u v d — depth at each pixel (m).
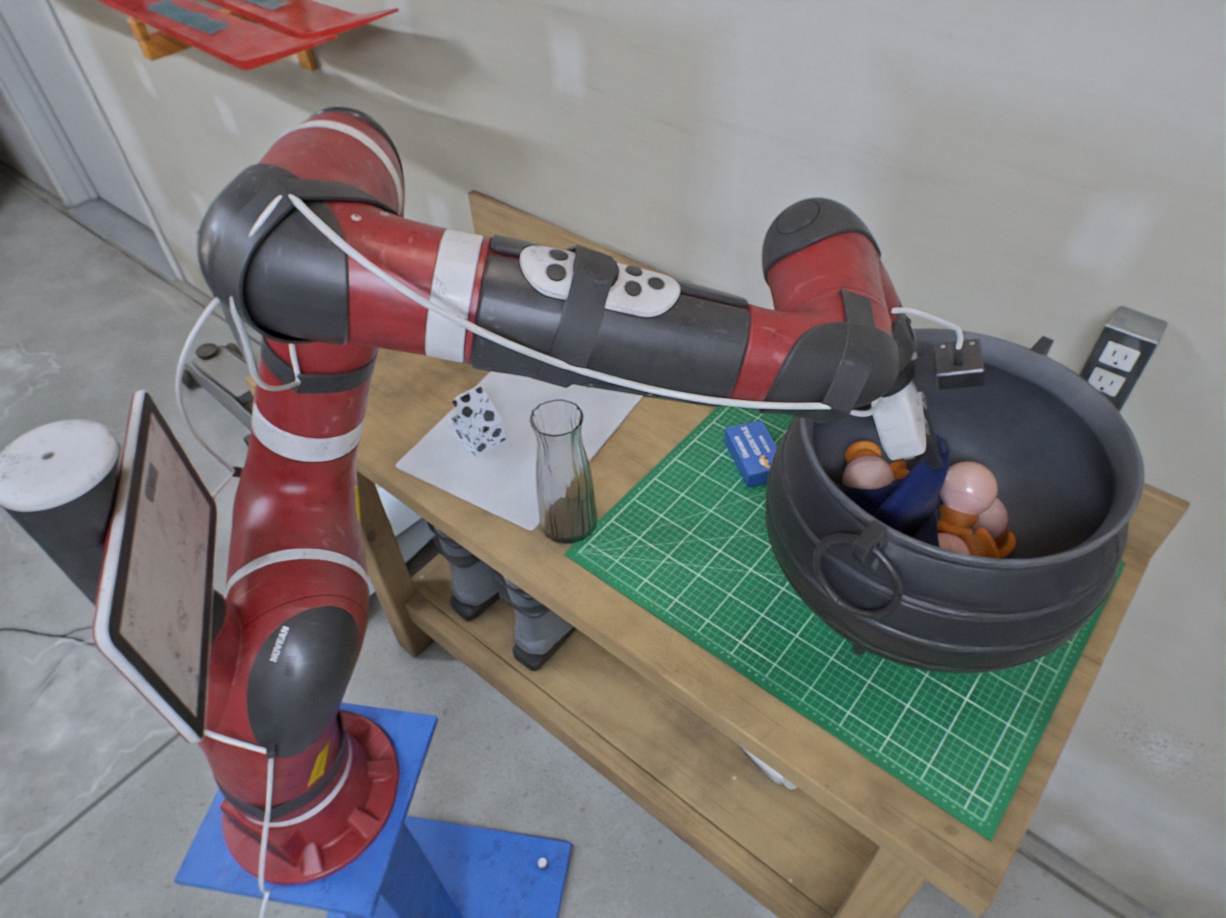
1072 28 0.829
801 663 1.002
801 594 0.901
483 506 1.184
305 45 1.265
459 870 1.664
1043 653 0.836
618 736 1.634
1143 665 1.254
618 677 1.721
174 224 2.848
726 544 1.128
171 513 0.689
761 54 1.063
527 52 1.321
